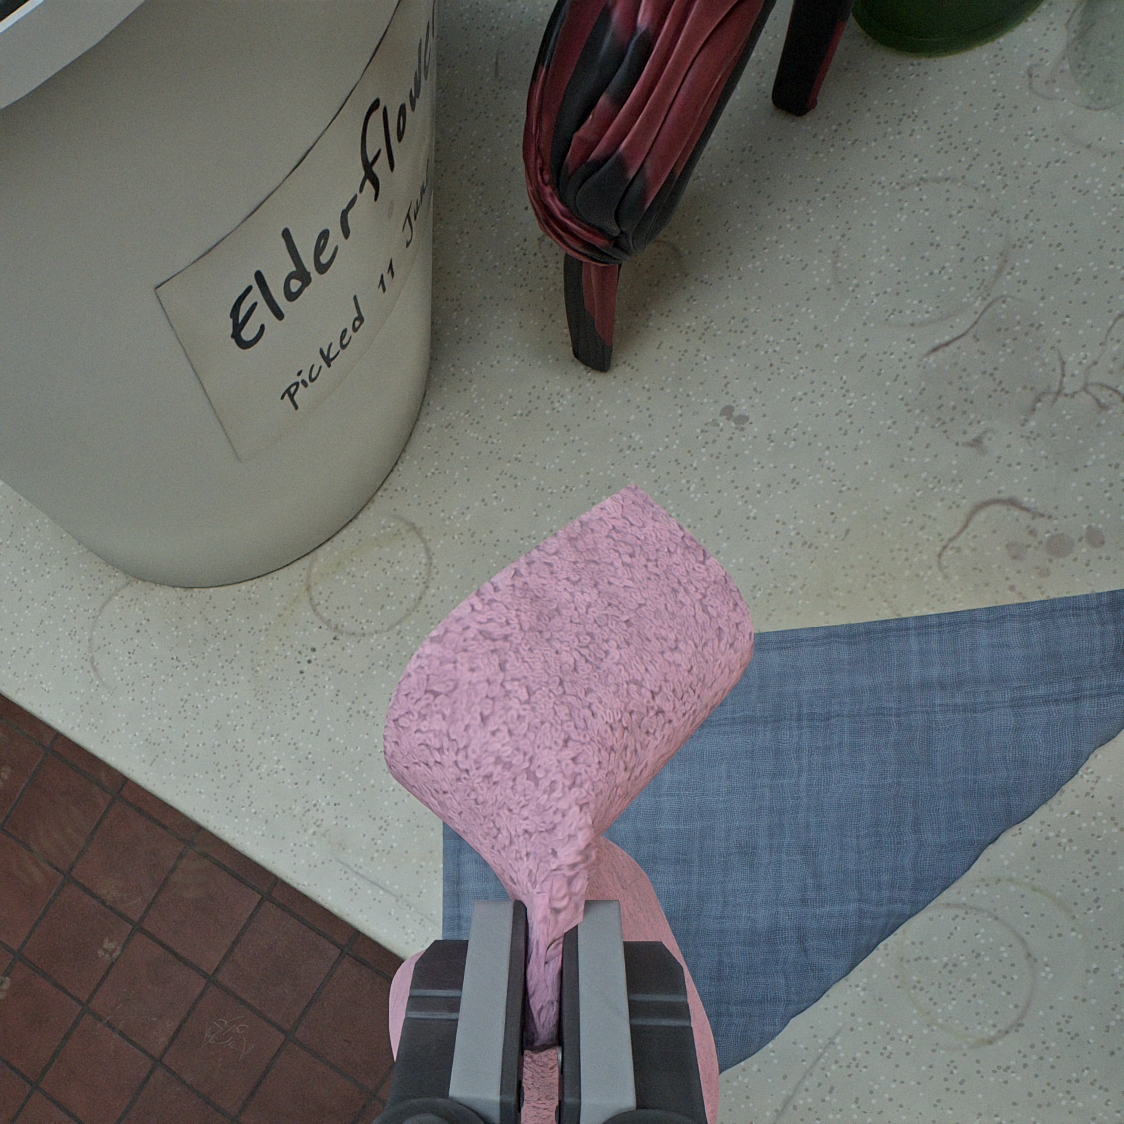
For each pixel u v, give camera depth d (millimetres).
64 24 181
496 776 102
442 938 395
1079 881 337
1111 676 329
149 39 195
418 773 111
